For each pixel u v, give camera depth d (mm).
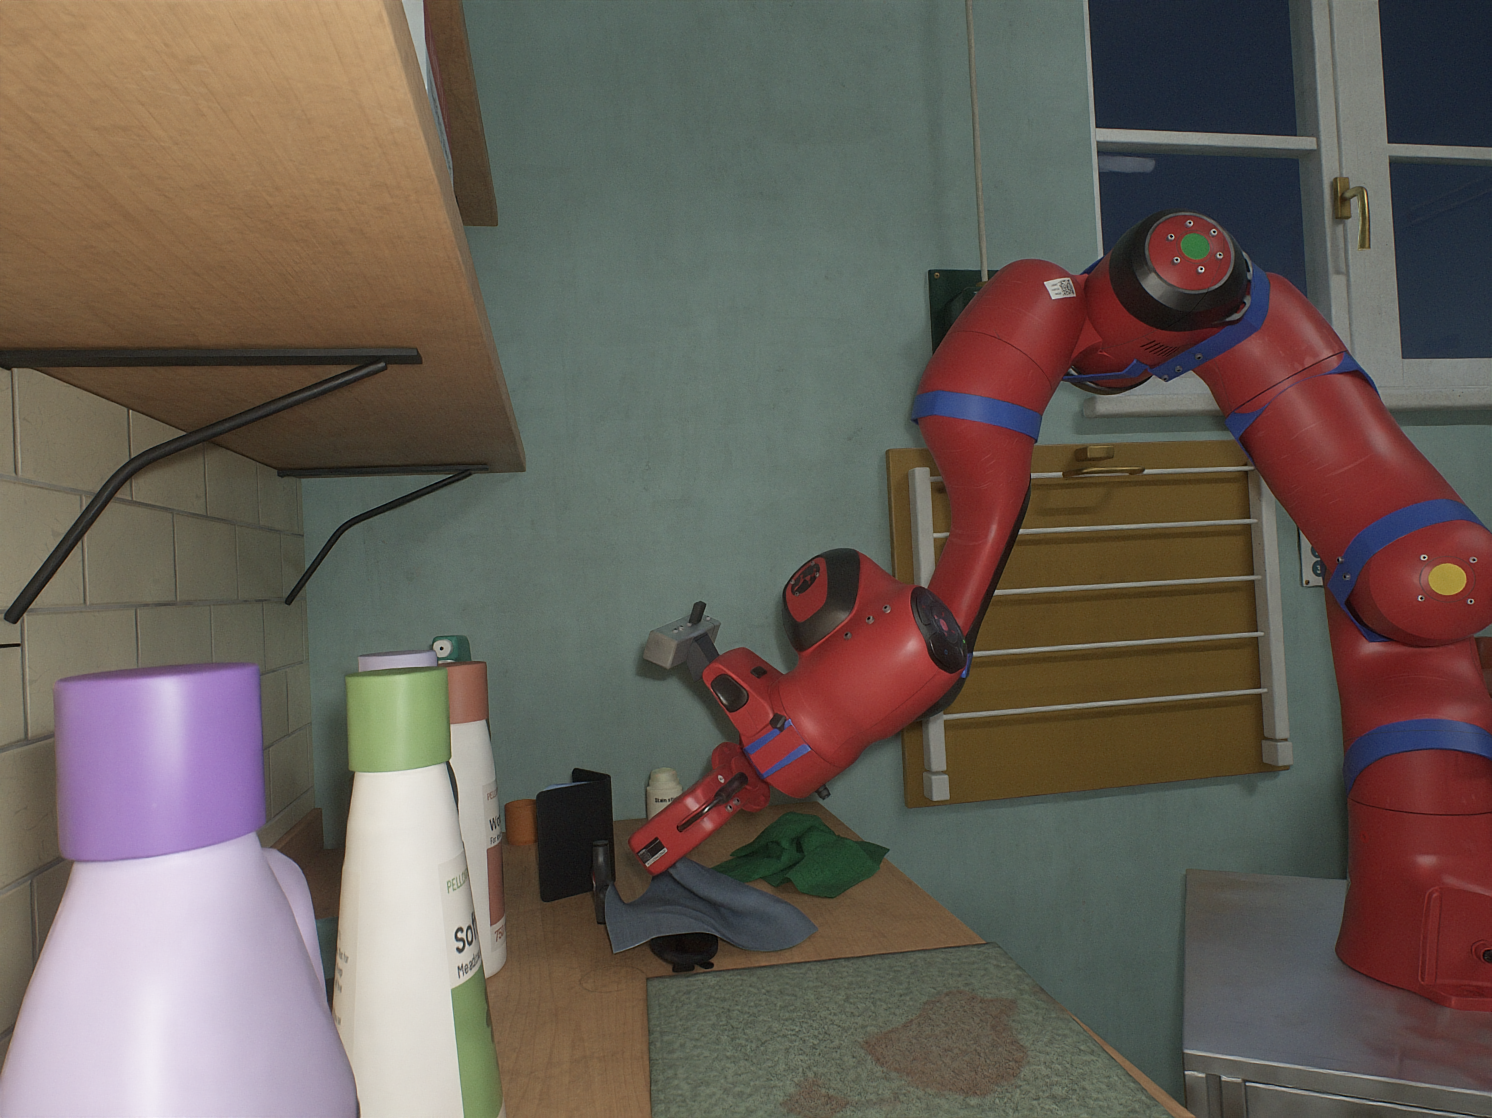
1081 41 1382
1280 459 841
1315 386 817
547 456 1222
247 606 942
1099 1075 548
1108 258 838
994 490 842
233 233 383
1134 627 1351
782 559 1276
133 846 241
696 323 1264
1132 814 1362
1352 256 1627
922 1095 540
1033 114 1364
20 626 546
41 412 580
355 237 394
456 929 455
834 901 877
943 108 1339
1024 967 1324
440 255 420
